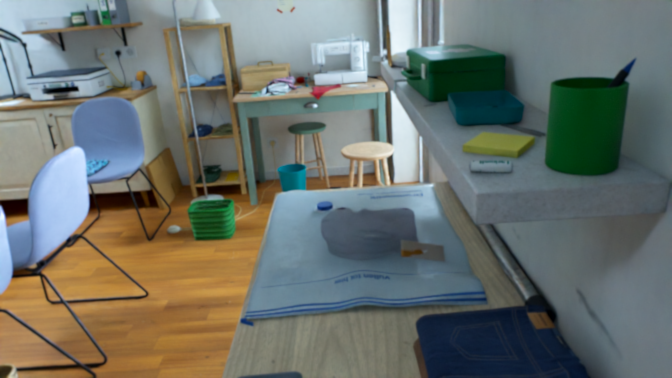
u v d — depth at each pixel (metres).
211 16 3.196
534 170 0.629
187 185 4.106
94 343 2.051
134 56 3.754
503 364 0.723
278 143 3.993
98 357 2.125
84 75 3.419
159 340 2.204
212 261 2.851
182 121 3.630
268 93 3.364
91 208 3.775
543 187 0.575
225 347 2.126
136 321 2.352
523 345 0.758
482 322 0.815
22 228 2.281
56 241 2.030
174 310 2.415
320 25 3.681
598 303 0.759
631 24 0.628
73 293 2.632
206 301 2.469
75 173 2.079
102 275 2.792
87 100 3.377
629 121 0.646
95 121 3.240
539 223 0.972
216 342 2.162
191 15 3.662
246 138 3.435
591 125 0.577
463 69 1.025
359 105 3.358
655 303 0.616
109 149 3.262
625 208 0.580
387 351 0.887
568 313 0.868
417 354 0.842
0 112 3.412
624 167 0.616
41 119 3.427
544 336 0.767
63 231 2.058
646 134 0.612
